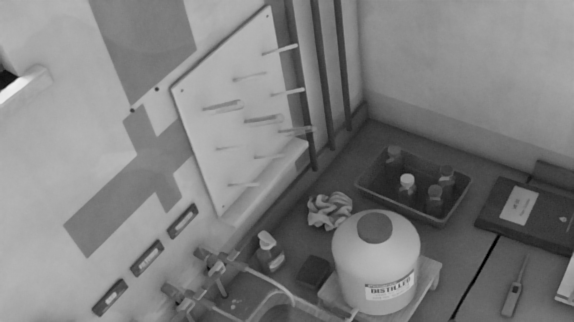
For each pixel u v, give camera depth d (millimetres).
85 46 1105
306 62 1832
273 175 1769
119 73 1202
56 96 1079
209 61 1413
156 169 1391
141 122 1301
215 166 1565
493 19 1766
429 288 1771
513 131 2006
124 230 1353
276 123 1761
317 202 1989
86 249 1259
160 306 1563
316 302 1759
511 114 1963
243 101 1584
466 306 1732
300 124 1922
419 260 1573
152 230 1443
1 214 1036
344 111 2090
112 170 1265
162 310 1577
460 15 1815
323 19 1836
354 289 1539
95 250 1285
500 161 2127
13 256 1084
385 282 1489
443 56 1949
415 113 2182
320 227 1961
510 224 1921
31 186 1083
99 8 1107
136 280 1442
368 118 2318
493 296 1752
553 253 1851
